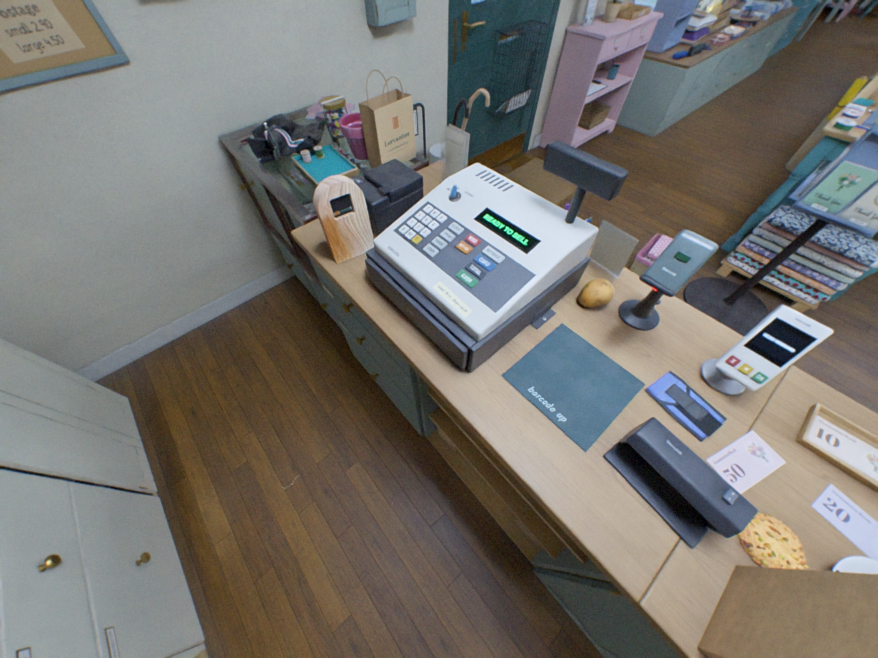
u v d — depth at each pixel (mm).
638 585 525
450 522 1356
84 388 1369
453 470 1471
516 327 756
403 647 1143
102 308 1591
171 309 1814
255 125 1478
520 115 2707
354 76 1674
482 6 1886
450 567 1270
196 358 1844
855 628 350
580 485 611
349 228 899
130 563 1024
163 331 1848
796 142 3024
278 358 1831
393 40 1688
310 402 1675
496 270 701
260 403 1679
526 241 713
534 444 656
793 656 373
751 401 695
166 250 1614
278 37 1383
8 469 1032
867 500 585
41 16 984
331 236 885
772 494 595
